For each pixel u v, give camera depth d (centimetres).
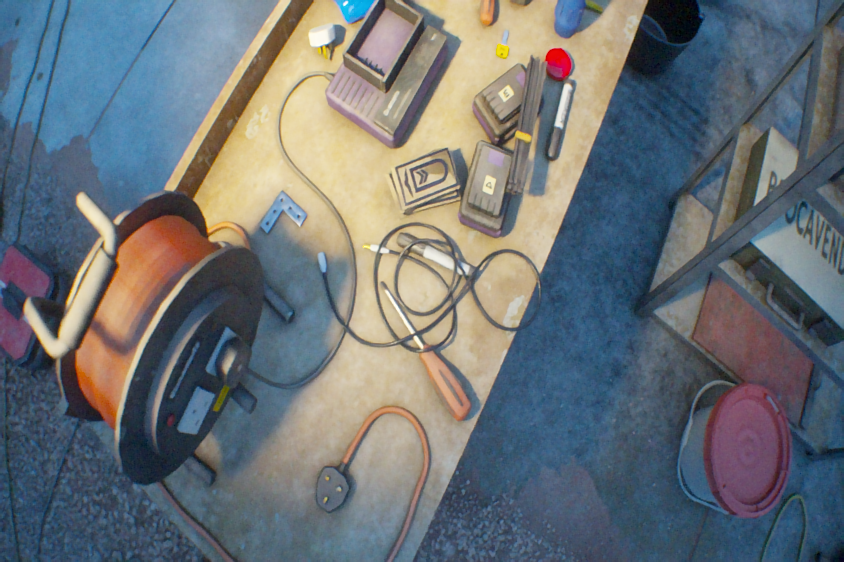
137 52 189.7
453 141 87.4
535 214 84.8
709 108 187.5
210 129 81.3
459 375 79.1
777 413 136.2
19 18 196.3
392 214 84.5
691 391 163.6
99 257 43.1
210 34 191.1
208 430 70.9
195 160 80.9
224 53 189.0
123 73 187.6
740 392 137.7
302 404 77.8
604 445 159.8
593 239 174.5
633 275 172.0
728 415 138.4
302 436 76.7
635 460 158.7
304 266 82.4
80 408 56.3
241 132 87.5
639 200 178.0
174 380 53.0
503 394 163.0
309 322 80.5
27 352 145.9
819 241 111.9
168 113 183.3
